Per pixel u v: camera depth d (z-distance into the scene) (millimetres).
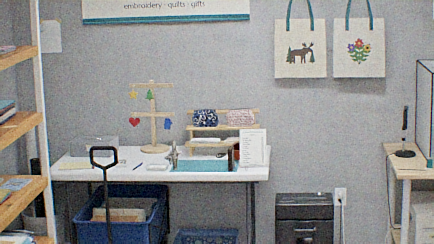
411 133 4539
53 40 4615
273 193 4704
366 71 4394
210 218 4779
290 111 4580
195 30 4523
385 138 4562
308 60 4441
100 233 4090
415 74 4458
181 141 4684
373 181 4628
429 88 4023
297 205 4382
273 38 4491
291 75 4469
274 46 4501
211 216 4775
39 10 4582
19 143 4748
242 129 4113
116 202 4596
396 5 4378
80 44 4607
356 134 4573
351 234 4718
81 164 4253
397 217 4666
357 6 4402
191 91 4608
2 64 3277
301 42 4424
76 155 4445
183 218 4796
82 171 4142
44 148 3879
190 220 4794
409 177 3885
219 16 4469
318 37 4409
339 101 4538
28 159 4628
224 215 4766
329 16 4431
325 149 4612
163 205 4602
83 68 4639
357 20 4346
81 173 4111
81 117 4710
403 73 4463
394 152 4269
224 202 4747
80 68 4640
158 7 4490
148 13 4504
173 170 4107
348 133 4576
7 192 3547
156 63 4590
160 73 4601
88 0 4519
